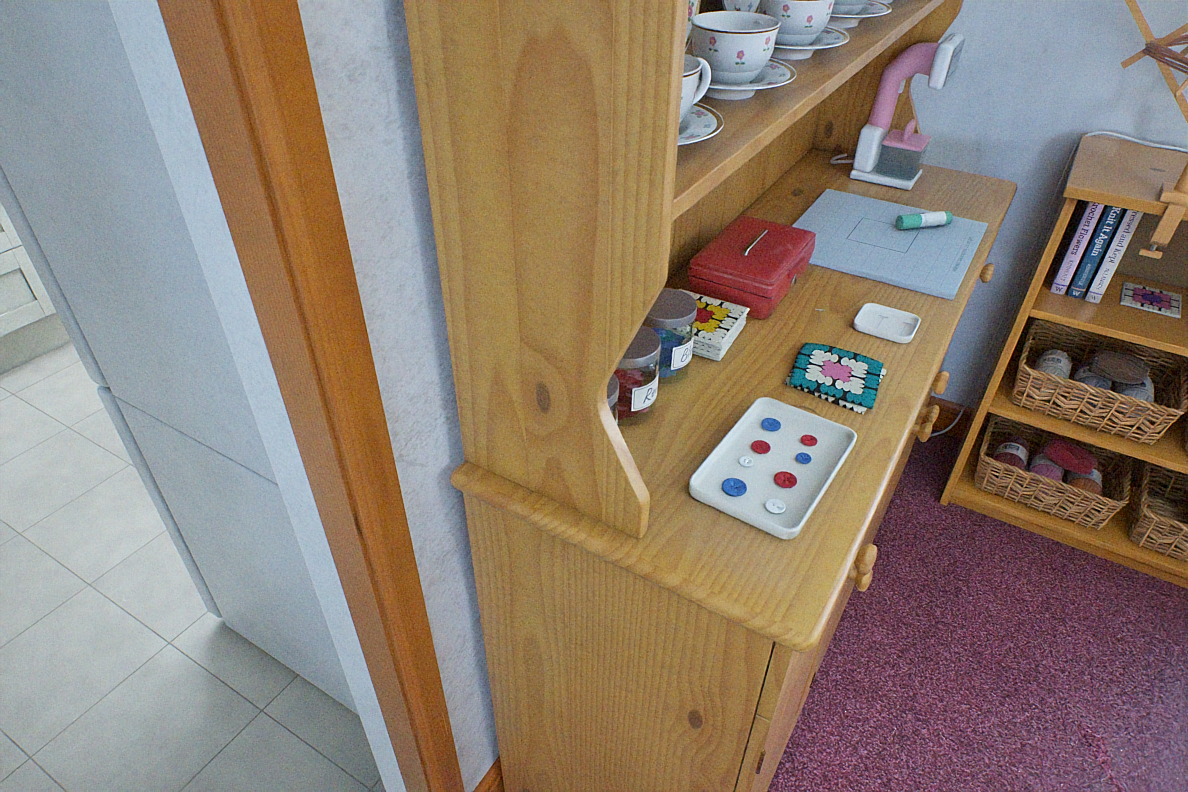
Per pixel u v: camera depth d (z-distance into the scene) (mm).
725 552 786
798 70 895
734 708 855
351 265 648
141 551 1891
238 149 557
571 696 1053
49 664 1644
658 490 856
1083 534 1870
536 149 599
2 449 2184
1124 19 1555
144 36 544
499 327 735
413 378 799
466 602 1073
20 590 1797
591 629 928
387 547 834
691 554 783
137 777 1455
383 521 811
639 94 527
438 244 718
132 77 757
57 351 2572
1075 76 1648
